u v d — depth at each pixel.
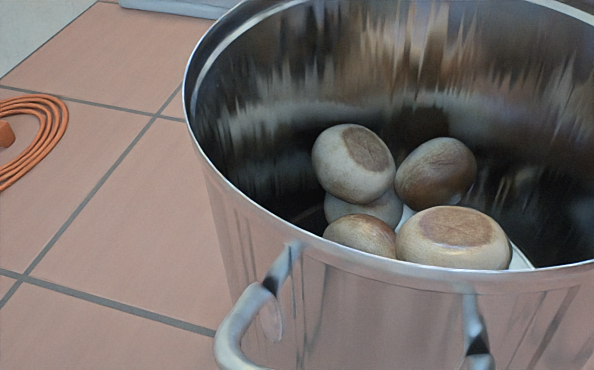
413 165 0.532
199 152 0.299
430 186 0.526
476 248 0.396
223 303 0.565
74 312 0.563
